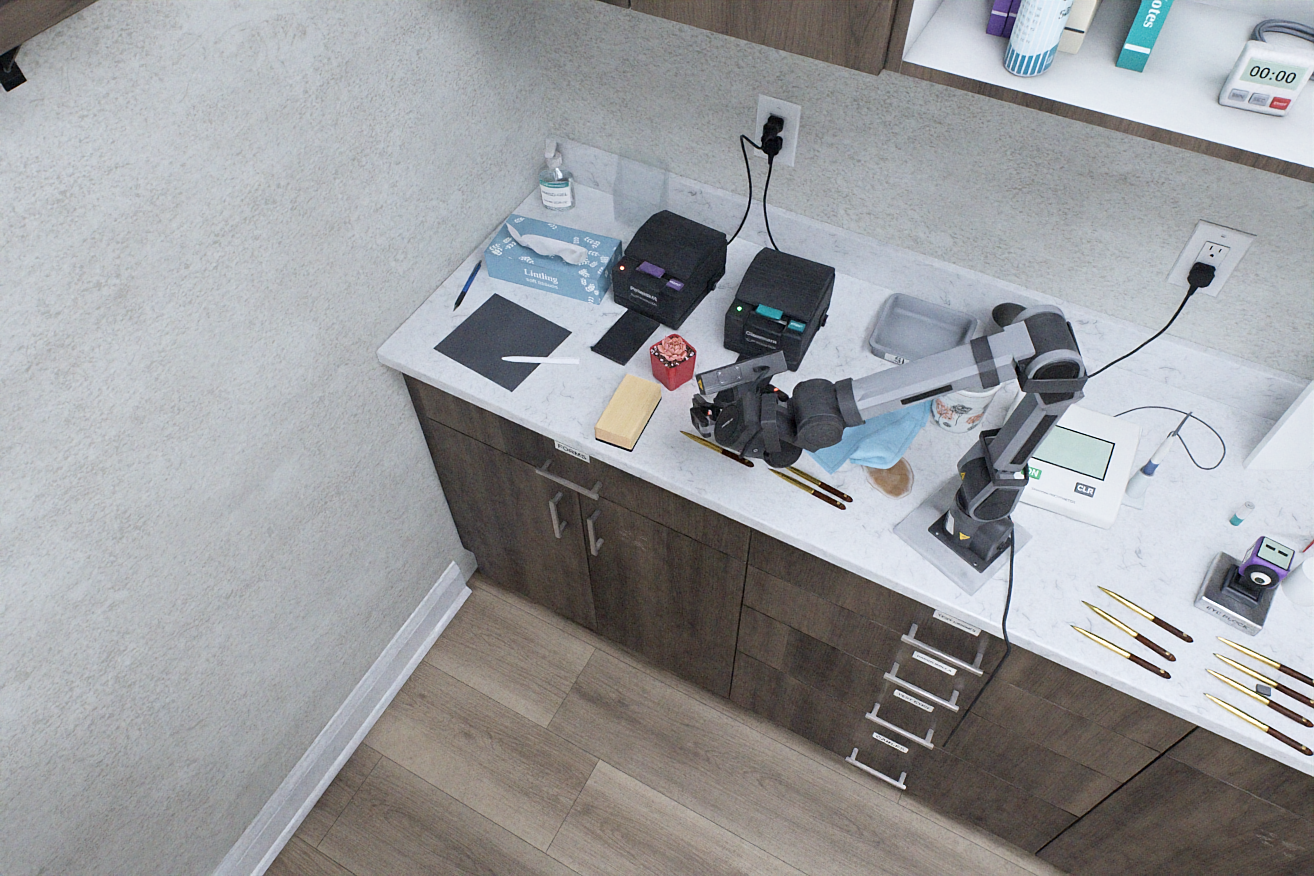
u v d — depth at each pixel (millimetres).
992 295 1626
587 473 1631
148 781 1552
